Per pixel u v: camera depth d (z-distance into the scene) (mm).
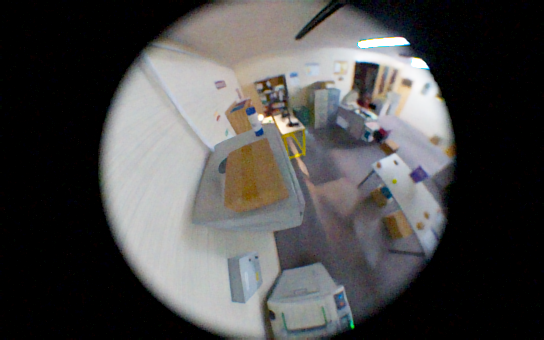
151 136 223
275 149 483
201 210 354
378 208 1267
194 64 466
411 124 2200
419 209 520
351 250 1040
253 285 389
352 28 482
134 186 141
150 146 218
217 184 429
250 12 283
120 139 102
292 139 3052
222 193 389
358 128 2254
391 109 2602
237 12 249
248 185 277
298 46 1479
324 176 2030
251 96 2491
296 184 346
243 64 1724
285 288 567
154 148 236
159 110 252
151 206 184
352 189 1674
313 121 3031
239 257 470
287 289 545
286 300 398
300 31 673
